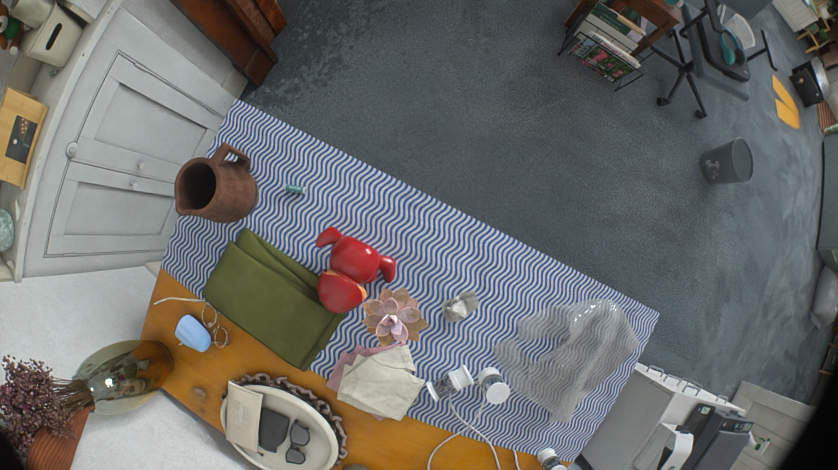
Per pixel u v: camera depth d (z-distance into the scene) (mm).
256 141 727
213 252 700
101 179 859
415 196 708
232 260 661
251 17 1282
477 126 1476
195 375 665
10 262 512
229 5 1005
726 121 1471
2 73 441
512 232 1423
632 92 1491
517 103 1487
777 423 719
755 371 1257
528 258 690
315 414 609
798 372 1193
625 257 1398
